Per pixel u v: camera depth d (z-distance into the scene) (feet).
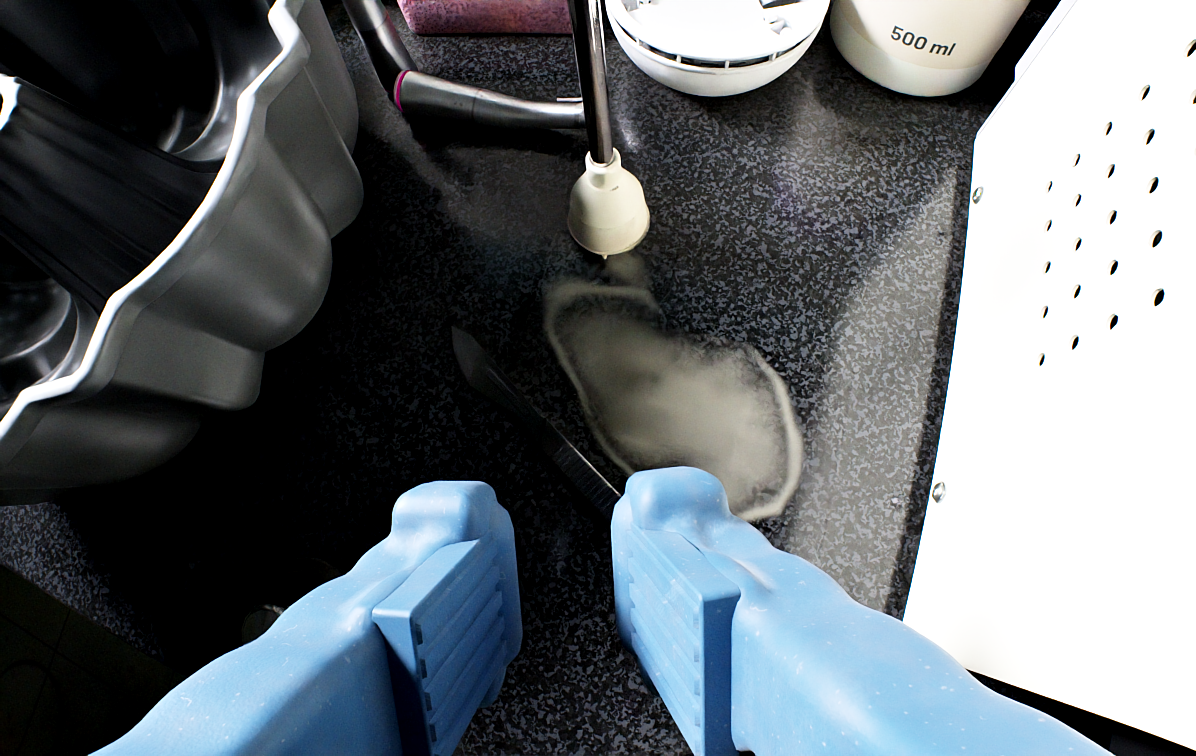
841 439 0.622
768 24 0.660
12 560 0.675
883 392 0.632
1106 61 0.408
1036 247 0.478
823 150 0.737
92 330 0.720
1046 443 0.392
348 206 0.654
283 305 0.562
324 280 0.621
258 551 0.647
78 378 0.370
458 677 0.250
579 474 0.629
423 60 0.859
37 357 0.743
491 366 0.680
